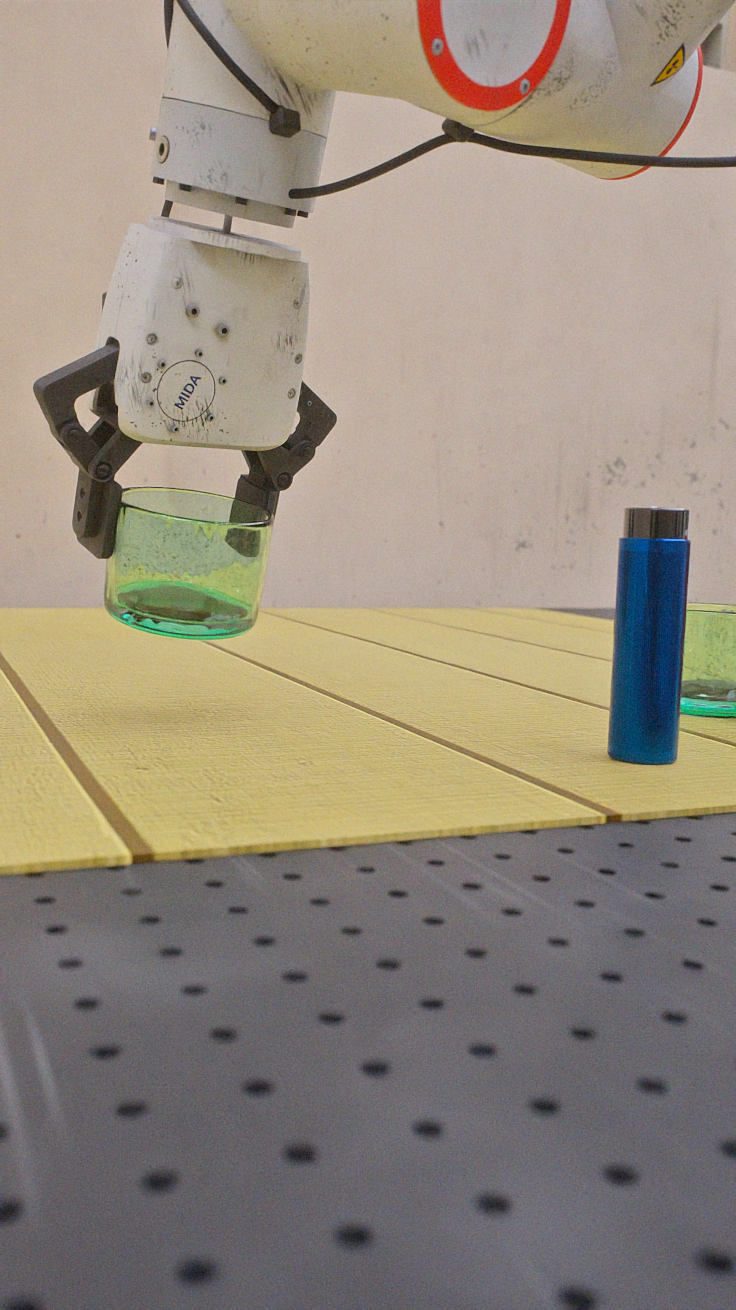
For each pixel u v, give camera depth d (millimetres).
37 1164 199
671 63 496
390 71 441
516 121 489
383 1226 185
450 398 1723
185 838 391
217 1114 218
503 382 1754
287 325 573
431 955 301
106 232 1430
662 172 1821
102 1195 191
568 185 1759
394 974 288
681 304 1862
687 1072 241
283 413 595
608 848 407
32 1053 240
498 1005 271
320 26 451
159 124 528
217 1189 193
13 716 611
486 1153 207
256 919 324
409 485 1712
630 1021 265
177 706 660
